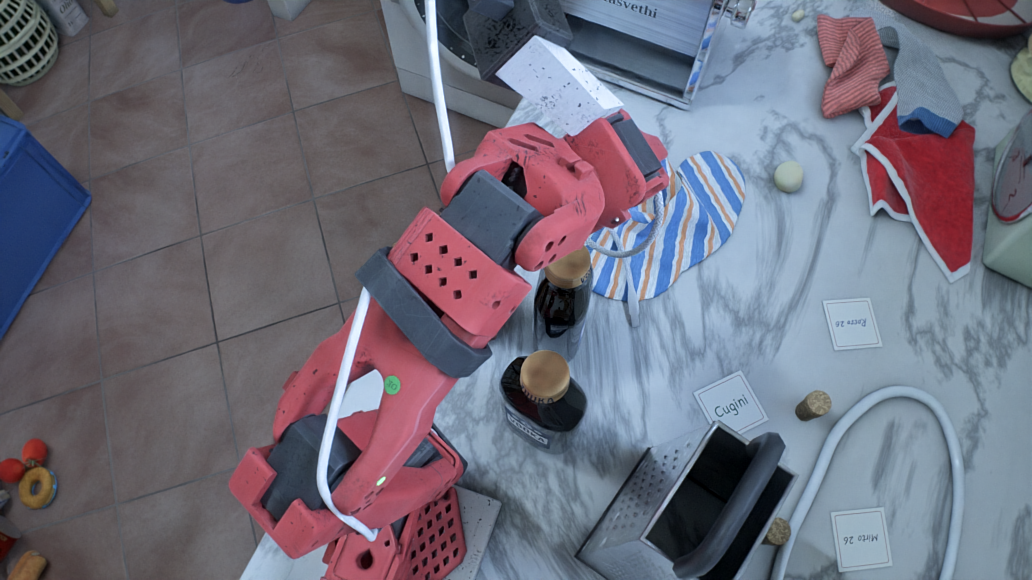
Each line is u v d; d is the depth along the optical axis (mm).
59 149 1756
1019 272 573
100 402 1451
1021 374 552
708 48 606
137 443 1412
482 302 259
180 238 1626
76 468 1387
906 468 522
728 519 294
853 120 669
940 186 624
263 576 495
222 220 1645
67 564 1299
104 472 1384
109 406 1447
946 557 485
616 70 675
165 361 1492
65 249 1620
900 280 592
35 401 1451
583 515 513
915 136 656
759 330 574
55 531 1328
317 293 1559
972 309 579
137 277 1583
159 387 1466
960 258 597
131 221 1650
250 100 1804
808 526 505
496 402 551
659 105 676
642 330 576
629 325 578
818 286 591
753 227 616
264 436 1420
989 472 517
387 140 1737
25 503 1320
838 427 529
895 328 573
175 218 1650
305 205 1659
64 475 1380
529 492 521
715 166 639
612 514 478
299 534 277
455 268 263
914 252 604
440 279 266
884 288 589
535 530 509
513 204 262
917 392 538
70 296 1564
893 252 604
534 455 533
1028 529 495
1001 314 577
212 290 1565
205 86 1832
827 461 517
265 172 1702
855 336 569
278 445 288
